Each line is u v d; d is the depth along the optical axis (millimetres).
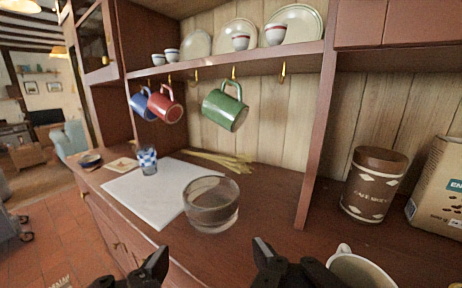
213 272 255
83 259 1048
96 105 813
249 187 496
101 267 1004
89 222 1394
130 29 518
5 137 3224
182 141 839
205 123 774
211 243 309
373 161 296
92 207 747
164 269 116
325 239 306
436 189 272
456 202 255
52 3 1943
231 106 339
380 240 290
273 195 454
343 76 429
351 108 440
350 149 471
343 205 372
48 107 3852
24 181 2056
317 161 273
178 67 390
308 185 294
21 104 3381
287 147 583
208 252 290
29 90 3455
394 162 273
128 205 417
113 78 554
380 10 161
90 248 1138
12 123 3075
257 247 120
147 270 95
